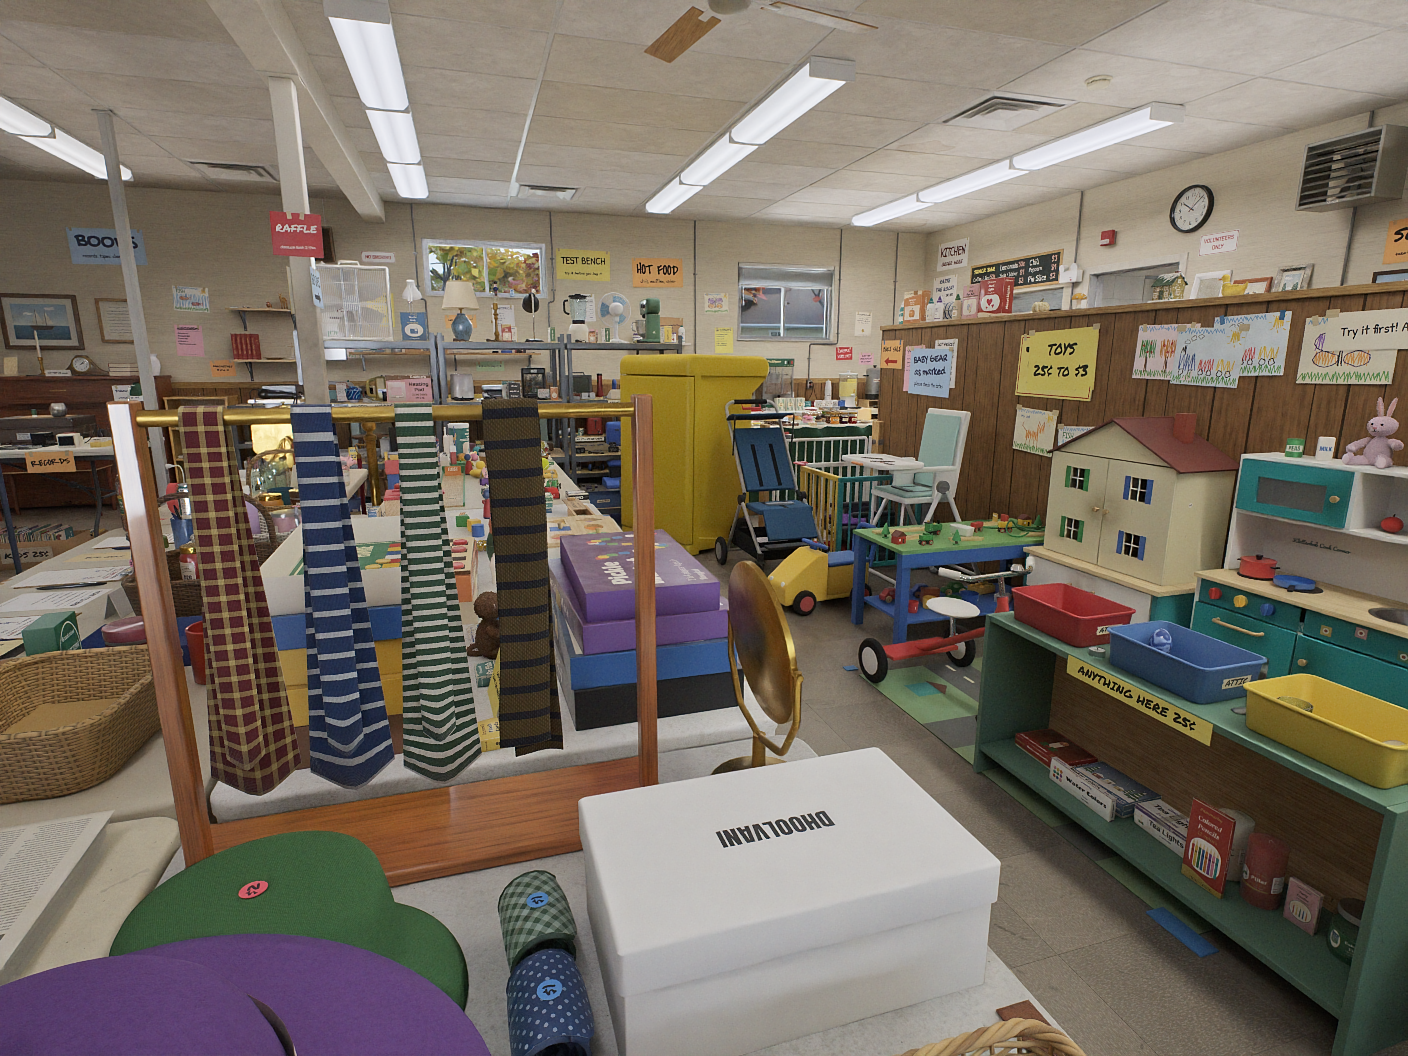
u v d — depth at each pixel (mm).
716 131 4919
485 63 3796
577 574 1138
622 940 525
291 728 766
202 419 670
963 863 607
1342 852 1576
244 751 730
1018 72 3912
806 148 5307
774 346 8591
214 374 6971
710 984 546
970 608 2762
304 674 957
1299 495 2543
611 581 1102
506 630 796
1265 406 2650
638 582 830
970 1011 608
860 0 3149
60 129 4827
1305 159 4581
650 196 6845
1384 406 2306
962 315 4296
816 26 3376
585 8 3206
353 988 410
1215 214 5491
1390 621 2107
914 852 620
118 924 705
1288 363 2567
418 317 5158
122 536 2247
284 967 421
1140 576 2825
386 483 6941
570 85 4100
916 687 2933
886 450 5090
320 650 733
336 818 835
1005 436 3948
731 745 1030
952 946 614
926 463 4144
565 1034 524
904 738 2543
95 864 781
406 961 596
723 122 4734
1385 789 1316
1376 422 2237
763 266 8355
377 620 968
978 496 4192
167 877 766
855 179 6203
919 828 652
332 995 403
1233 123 4744
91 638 1336
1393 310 2263
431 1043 379
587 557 1237
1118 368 3237
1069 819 2087
